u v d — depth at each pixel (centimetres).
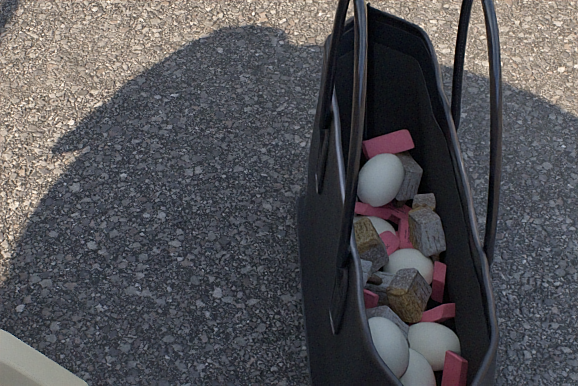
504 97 137.4
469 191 98.7
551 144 132.2
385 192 117.0
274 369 111.0
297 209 124.6
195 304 116.1
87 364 111.0
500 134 87.3
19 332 113.4
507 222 124.1
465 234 100.8
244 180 127.6
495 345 87.8
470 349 103.5
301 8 148.1
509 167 129.6
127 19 146.0
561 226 123.8
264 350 112.4
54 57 140.9
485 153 131.0
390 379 87.0
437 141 110.0
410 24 113.0
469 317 102.5
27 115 134.0
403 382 105.0
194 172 128.3
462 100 136.9
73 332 113.5
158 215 124.0
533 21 147.1
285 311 115.7
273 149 130.9
